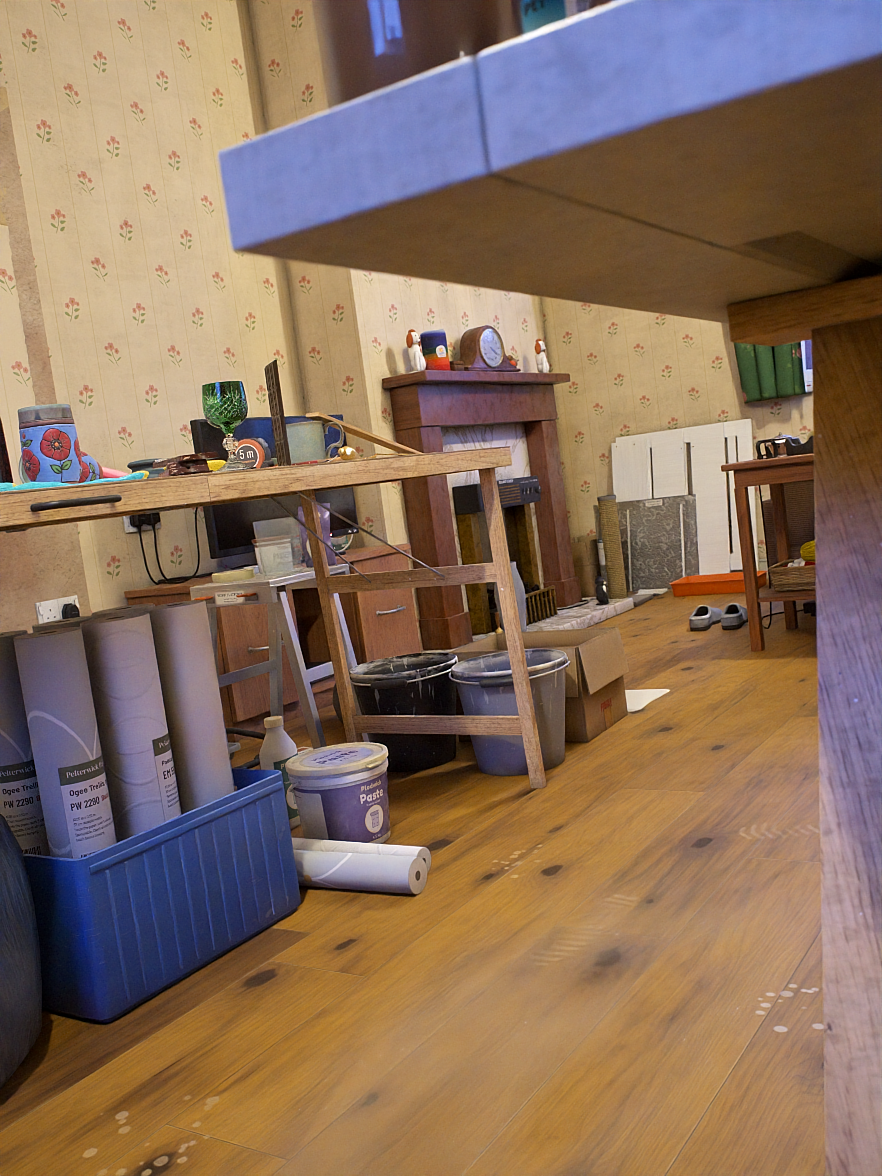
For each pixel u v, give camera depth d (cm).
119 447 352.4
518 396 483.0
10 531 185.8
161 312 370.6
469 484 462.0
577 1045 132.9
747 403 547.6
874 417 66.4
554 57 31.4
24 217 327.8
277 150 37.0
